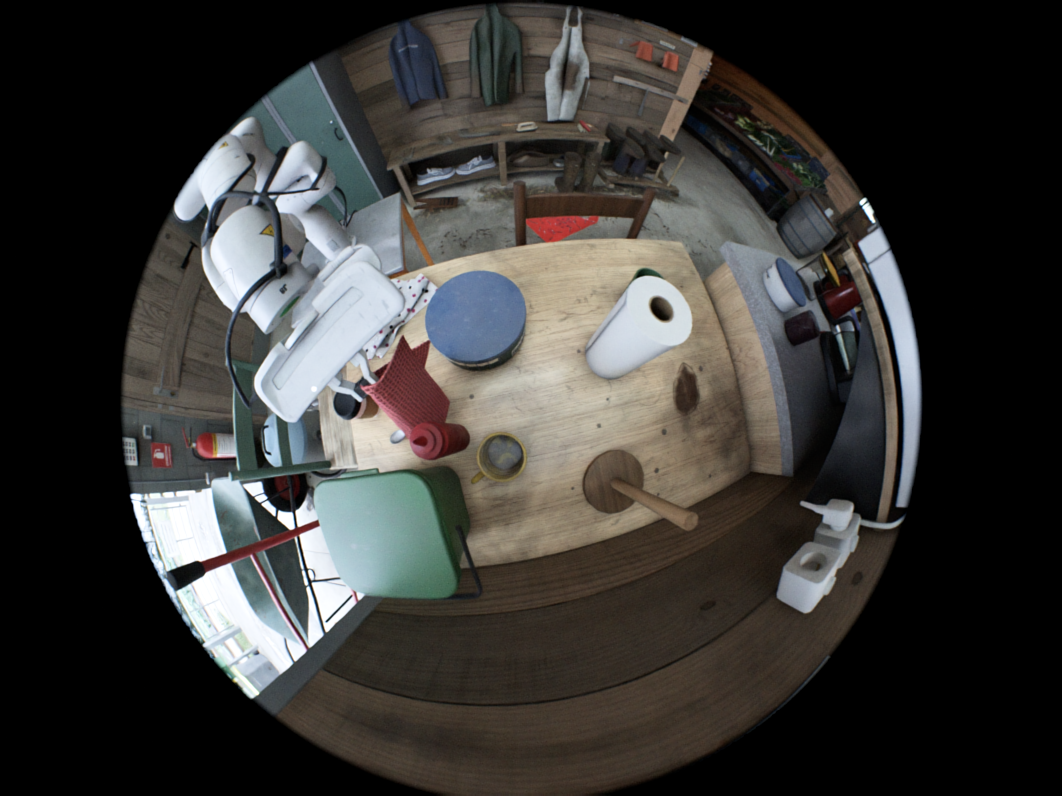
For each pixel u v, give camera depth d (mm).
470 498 469
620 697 100
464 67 453
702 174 1560
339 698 71
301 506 1075
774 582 136
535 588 350
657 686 96
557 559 439
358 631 219
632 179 1380
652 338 276
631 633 190
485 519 464
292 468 562
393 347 504
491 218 1384
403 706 95
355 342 207
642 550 378
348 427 771
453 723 84
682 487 469
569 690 126
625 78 510
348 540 265
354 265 171
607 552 415
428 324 430
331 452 760
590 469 462
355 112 484
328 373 206
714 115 977
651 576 292
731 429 483
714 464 474
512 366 499
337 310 185
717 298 503
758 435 447
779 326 361
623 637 188
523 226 510
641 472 461
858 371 101
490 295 436
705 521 380
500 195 1414
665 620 189
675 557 314
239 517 666
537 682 146
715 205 1478
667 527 426
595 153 1069
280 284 130
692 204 1456
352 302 189
